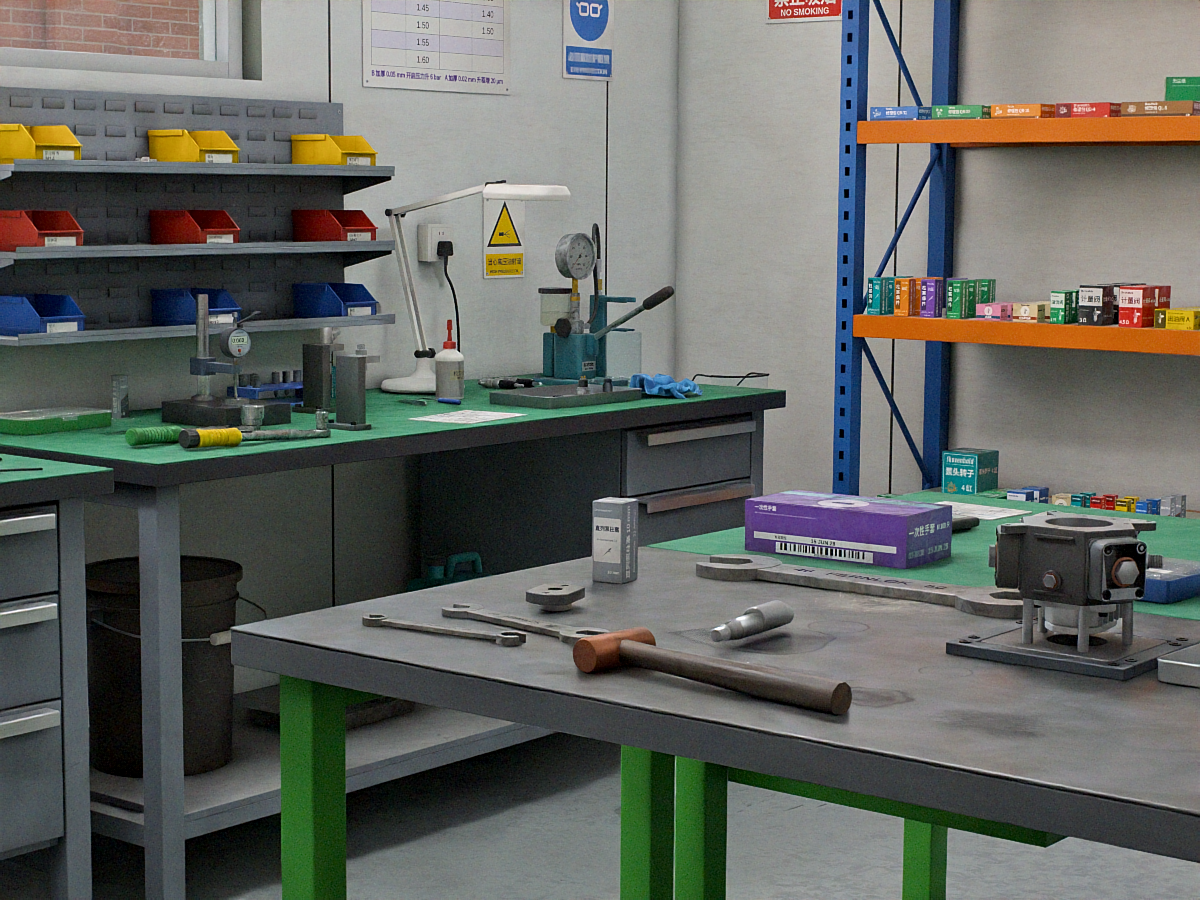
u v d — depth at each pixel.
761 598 2.479
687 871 2.886
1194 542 2.901
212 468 3.747
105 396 4.462
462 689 2.096
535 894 4.024
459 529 5.028
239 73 4.748
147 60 4.551
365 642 2.223
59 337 4.139
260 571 4.832
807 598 2.481
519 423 4.361
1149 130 4.564
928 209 5.420
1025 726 1.893
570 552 4.827
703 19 5.790
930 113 4.970
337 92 4.895
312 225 4.749
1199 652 2.136
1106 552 2.104
